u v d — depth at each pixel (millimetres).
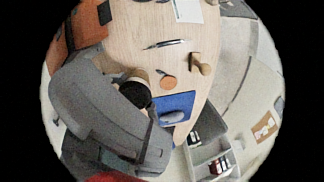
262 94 595
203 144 609
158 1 80
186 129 517
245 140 914
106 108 62
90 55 134
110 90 75
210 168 640
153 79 225
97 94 59
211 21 115
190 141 1031
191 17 114
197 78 238
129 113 84
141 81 127
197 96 295
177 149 1136
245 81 1135
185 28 137
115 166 89
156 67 202
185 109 334
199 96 297
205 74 147
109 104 67
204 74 148
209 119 553
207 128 573
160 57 185
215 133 463
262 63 459
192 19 118
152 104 146
